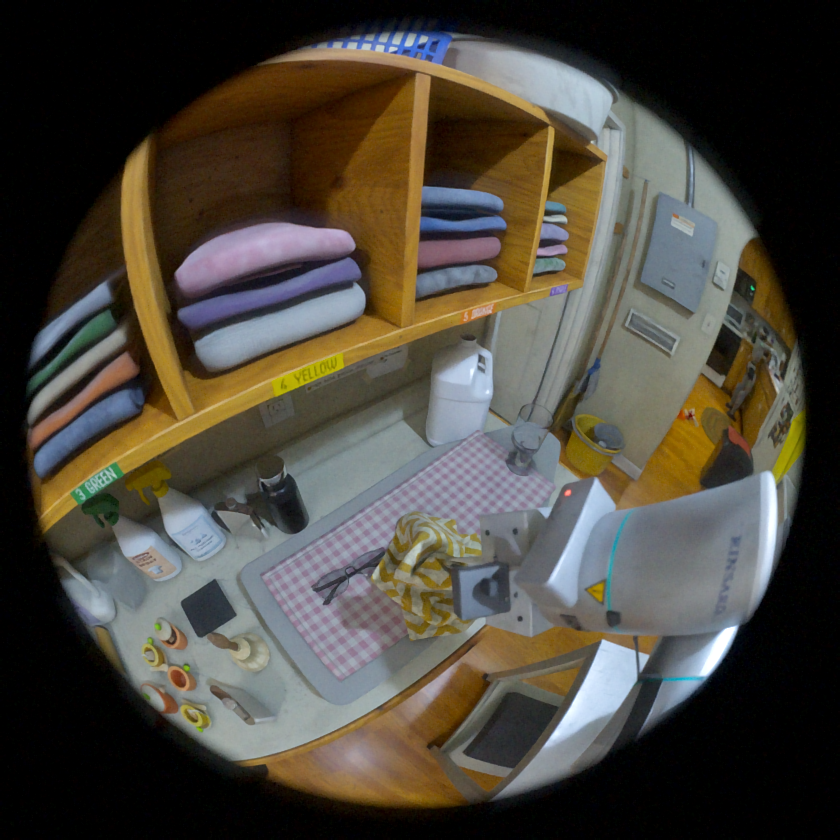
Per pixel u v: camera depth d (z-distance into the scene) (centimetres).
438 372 69.1
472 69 20.1
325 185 31.2
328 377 66.8
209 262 19.6
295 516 59.3
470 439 74.0
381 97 18.4
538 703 73.7
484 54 16.8
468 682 104.8
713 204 73.6
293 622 41.9
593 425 199.3
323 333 31.3
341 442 78.2
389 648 40.8
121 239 23.7
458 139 36.9
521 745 60.3
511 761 54.7
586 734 28.4
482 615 21.7
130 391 19.7
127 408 19.0
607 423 187.8
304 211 37.5
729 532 9.6
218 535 55.6
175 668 32.0
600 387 190.8
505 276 45.2
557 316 160.6
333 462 77.8
